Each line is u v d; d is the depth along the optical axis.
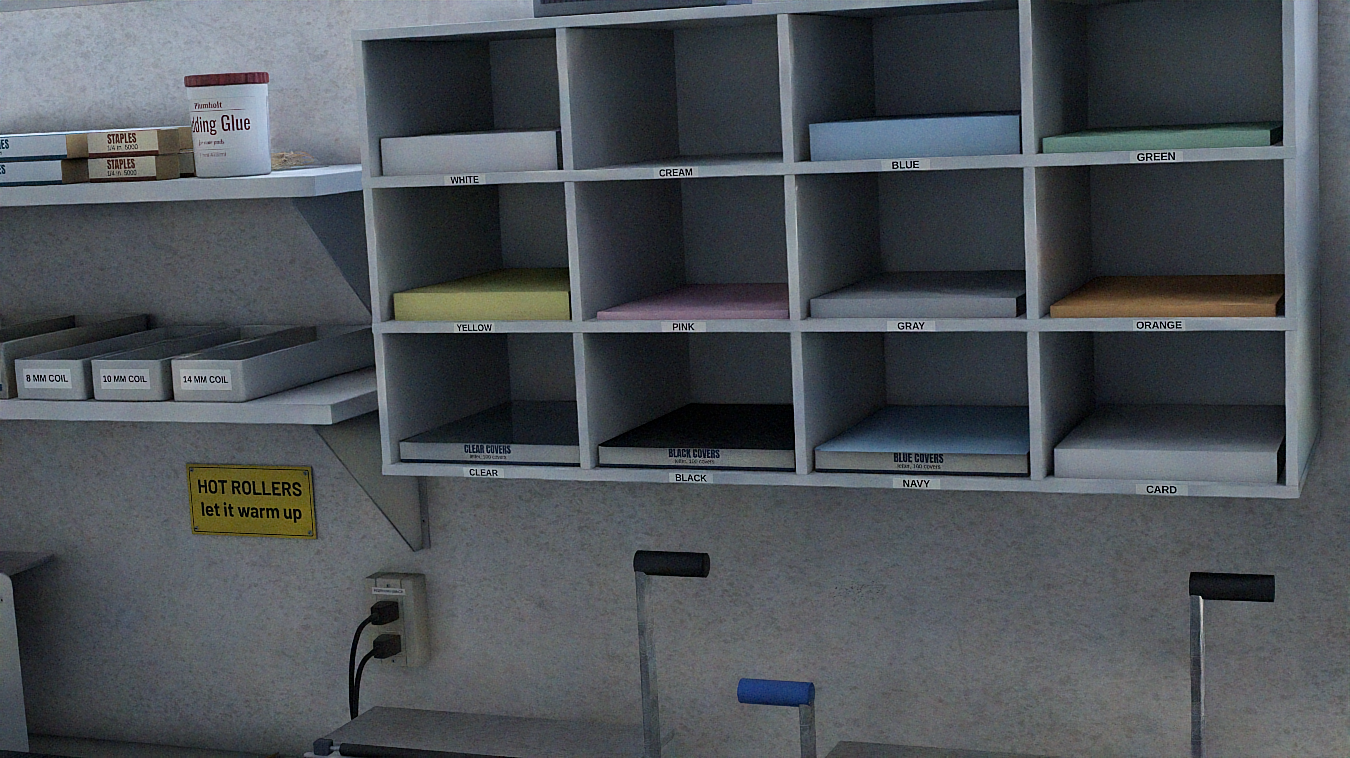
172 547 2.811
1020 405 2.338
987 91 2.296
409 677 2.702
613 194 2.252
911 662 2.441
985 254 2.326
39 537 2.893
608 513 2.558
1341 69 2.162
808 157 2.106
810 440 2.117
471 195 2.469
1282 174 2.194
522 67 2.501
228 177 2.340
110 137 2.374
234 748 2.824
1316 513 2.242
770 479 2.121
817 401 2.139
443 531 2.649
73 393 2.425
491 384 2.523
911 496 2.409
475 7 2.519
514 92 2.510
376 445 2.545
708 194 2.437
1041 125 2.003
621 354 2.276
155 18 2.691
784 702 2.185
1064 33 2.118
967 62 2.300
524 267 2.541
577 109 2.159
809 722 2.181
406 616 2.646
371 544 2.692
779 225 2.411
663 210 2.394
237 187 2.292
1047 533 2.356
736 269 2.439
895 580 2.433
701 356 2.472
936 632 2.424
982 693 2.414
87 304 2.801
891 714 2.461
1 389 2.469
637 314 2.161
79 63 2.745
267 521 2.743
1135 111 2.240
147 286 2.760
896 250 2.363
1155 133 1.961
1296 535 2.253
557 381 2.548
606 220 2.234
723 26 2.386
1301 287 1.956
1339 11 2.154
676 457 2.171
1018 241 2.310
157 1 2.686
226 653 2.805
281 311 2.688
